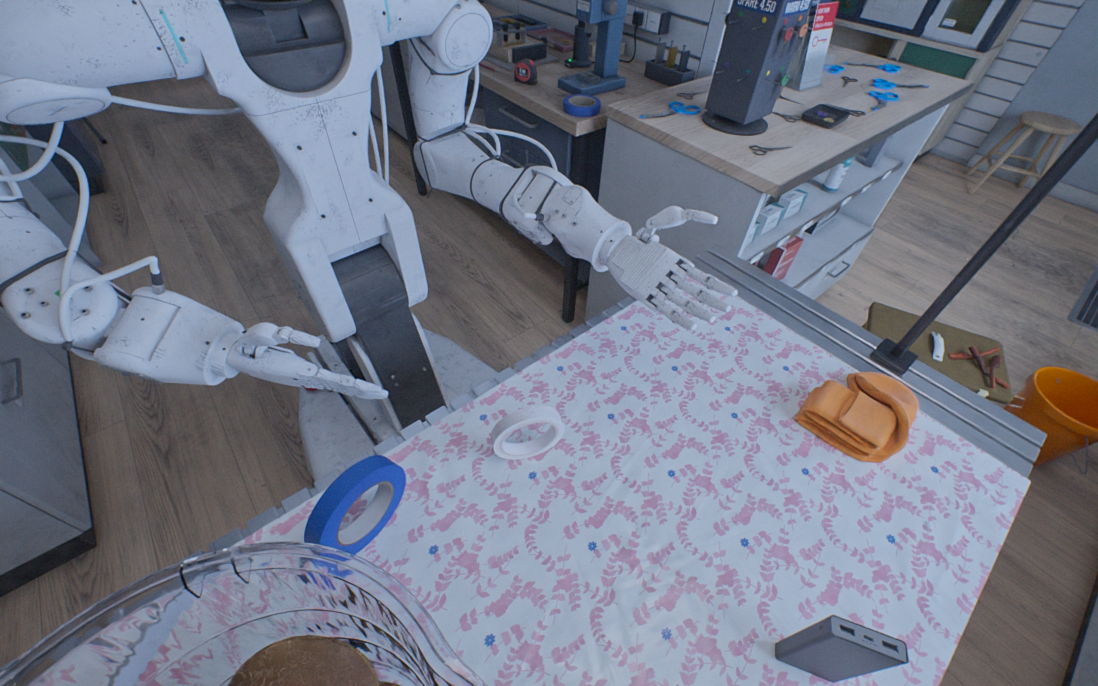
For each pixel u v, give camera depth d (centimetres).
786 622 53.0
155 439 149.1
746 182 102.1
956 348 147.2
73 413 142.6
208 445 148.5
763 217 132.7
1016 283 229.3
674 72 149.7
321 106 57.2
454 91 74.4
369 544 56.8
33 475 110.5
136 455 145.0
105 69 43.1
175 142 291.8
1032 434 73.0
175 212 238.3
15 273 48.2
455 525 58.9
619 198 136.7
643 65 168.4
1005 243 254.5
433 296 202.8
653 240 60.6
